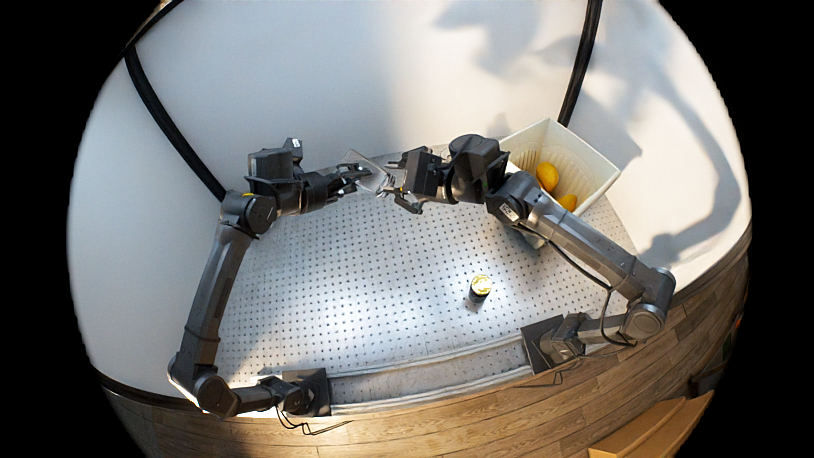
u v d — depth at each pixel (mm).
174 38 440
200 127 752
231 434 1165
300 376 656
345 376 660
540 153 840
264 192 397
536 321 708
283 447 1148
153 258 600
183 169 794
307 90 775
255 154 369
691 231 505
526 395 1225
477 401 1244
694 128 403
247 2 463
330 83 774
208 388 268
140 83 466
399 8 600
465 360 677
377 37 671
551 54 767
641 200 713
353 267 846
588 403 1136
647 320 270
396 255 855
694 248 497
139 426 1026
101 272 367
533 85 888
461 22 659
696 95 342
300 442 1169
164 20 354
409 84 836
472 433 1157
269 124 843
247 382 670
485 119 1015
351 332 741
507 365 656
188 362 266
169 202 707
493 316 731
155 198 635
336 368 690
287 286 829
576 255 343
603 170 661
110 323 362
